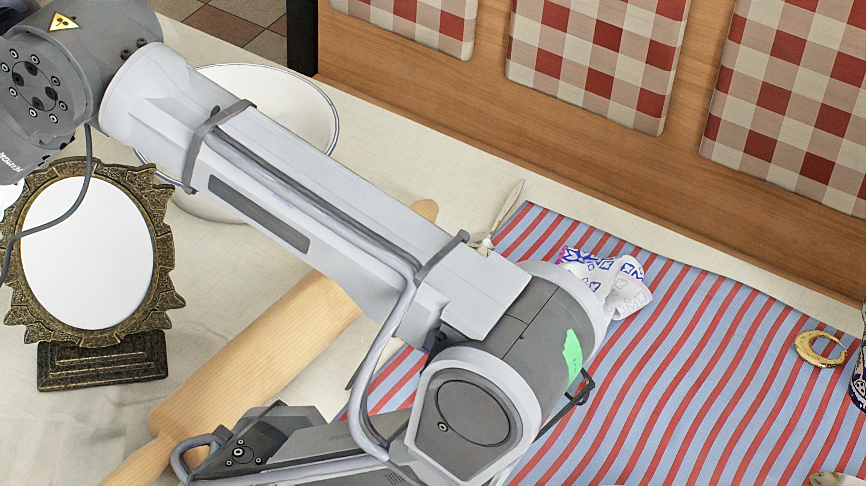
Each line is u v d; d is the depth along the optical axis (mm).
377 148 1366
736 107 1628
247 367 1081
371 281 673
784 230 1723
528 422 646
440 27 1797
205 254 1245
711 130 1665
